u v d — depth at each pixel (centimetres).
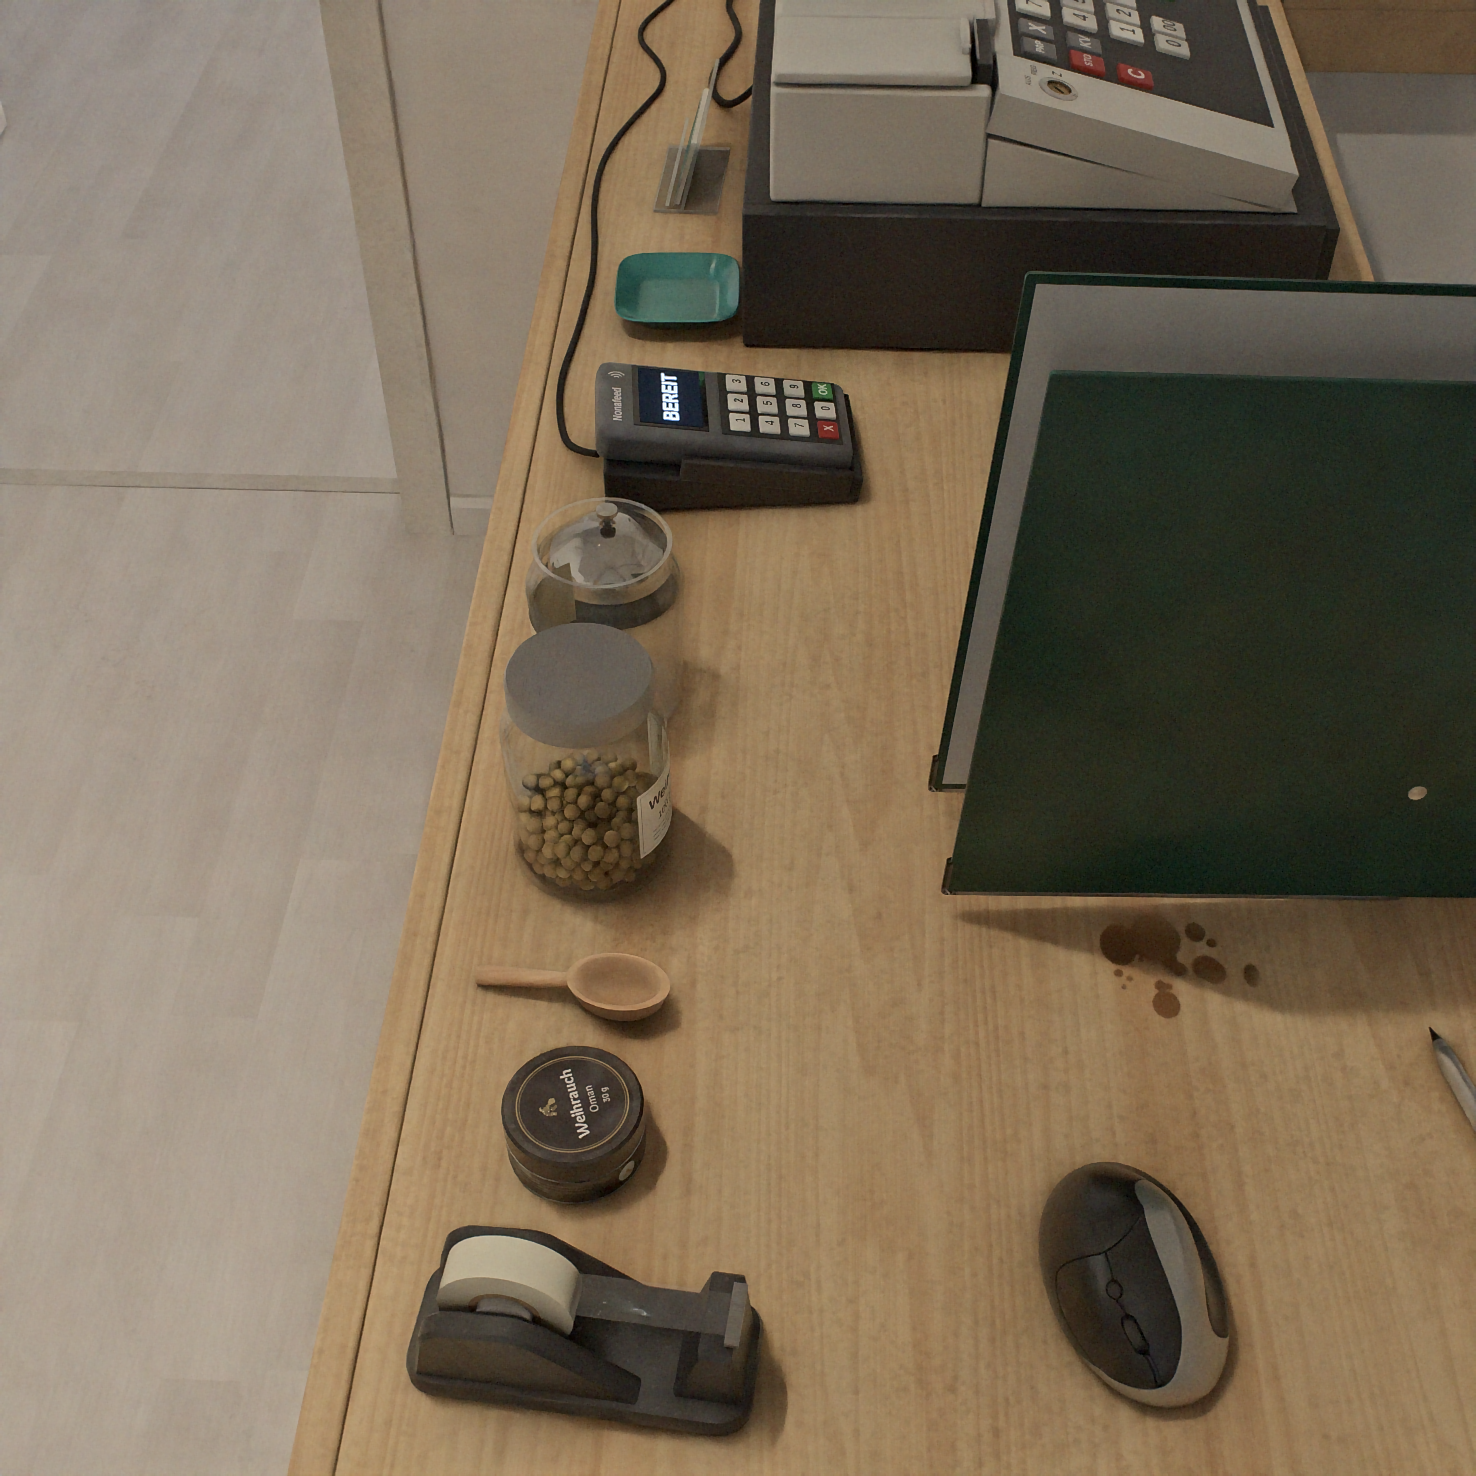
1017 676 88.4
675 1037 95.2
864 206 129.2
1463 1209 88.3
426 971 98.2
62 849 225.9
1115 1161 90.2
